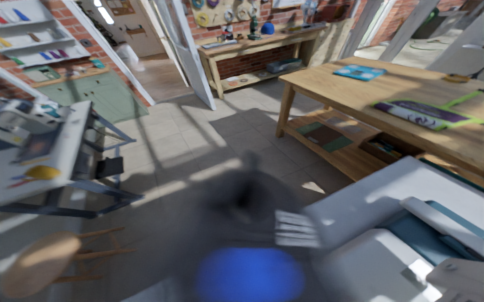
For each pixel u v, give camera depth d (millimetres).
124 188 1522
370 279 350
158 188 1485
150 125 2269
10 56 1593
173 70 3968
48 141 1054
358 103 817
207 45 1972
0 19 1362
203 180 1501
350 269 366
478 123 635
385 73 1032
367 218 505
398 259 370
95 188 1015
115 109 2177
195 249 56
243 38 2166
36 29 1521
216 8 1952
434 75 951
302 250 58
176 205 1344
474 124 635
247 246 58
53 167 812
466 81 856
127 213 1335
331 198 563
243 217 1220
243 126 2043
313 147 1379
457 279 253
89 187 983
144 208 1353
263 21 2314
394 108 709
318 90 955
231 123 2116
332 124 1570
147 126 2258
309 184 1366
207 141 1900
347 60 1257
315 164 1510
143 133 2144
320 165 1496
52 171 788
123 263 1077
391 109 716
